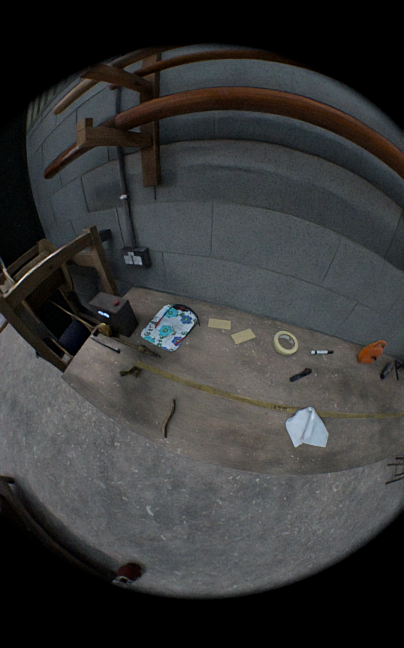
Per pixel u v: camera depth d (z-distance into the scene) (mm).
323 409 402
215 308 733
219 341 612
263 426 397
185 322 673
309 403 427
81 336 1140
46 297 636
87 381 477
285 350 551
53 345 1345
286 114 85
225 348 591
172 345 597
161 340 611
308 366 524
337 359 531
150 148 291
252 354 572
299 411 400
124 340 609
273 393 467
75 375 486
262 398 459
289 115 85
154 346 594
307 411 399
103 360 543
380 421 286
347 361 518
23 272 458
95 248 586
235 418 421
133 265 702
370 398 376
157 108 114
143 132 240
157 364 544
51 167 215
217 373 525
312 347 582
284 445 345
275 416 414
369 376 446
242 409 439
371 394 386
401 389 333
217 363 550
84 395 439
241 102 87
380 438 234
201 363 550
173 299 774
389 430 233
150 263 711
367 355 448
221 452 351
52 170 231
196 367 540
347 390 430
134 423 401
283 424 393
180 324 666
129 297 789
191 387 490
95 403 427
